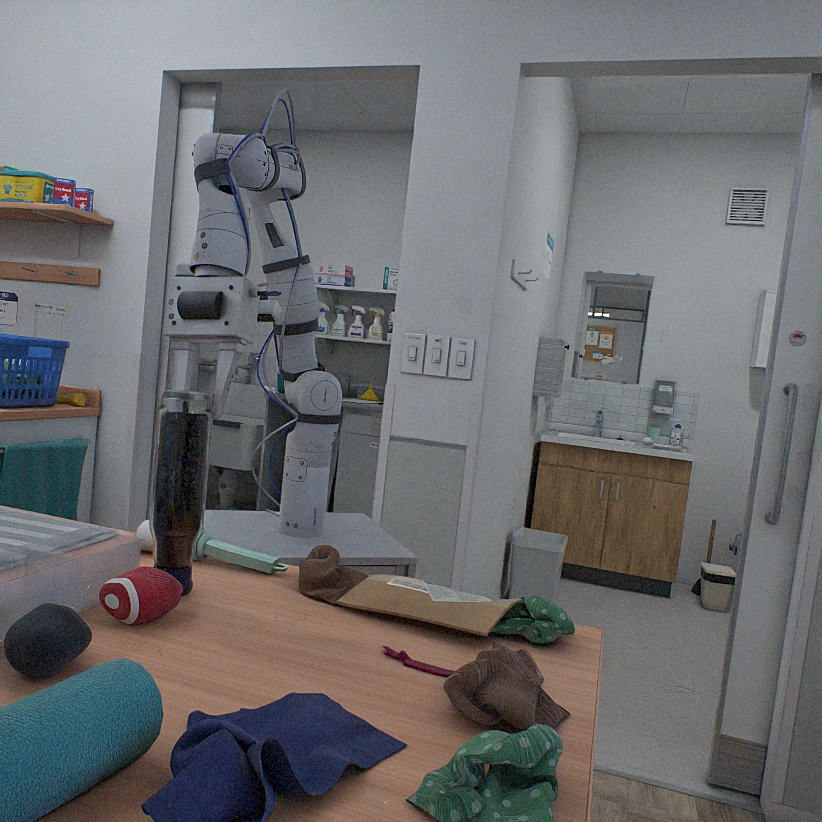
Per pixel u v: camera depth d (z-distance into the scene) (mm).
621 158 4127
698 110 3684
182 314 943
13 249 2534
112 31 2372
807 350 1893
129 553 1085
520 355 3018
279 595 972
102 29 2384
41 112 2473
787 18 1777
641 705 2474
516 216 2500
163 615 859
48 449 2157
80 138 2428
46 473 2170
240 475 4955
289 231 4777
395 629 894
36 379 2203
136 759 563
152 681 563
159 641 785
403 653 800
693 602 3755
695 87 3411
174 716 633
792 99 3428
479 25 2007
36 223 2499
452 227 2054
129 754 533
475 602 939
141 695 548
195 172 972
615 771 2030
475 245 2036
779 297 1907
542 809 528
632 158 4109
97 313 2437
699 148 4001
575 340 4246
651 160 4079
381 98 3998
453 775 575
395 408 2128
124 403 2418
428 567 2115
